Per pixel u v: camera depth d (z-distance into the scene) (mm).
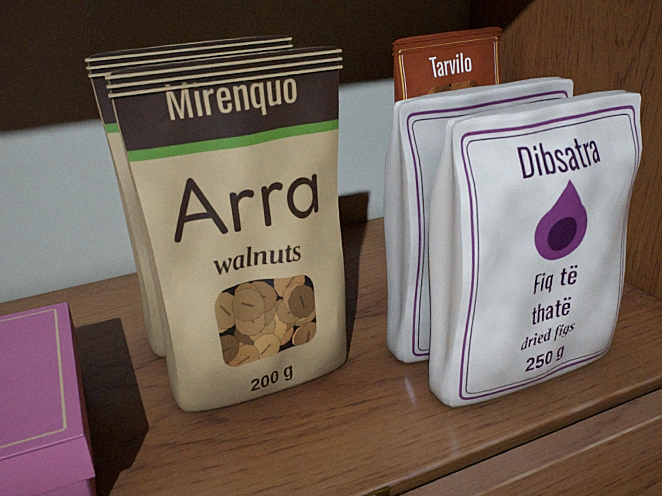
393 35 559
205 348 342
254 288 349
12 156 467
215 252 336
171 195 320
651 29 420
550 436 345
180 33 485
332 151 350
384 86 573
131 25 469
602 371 387
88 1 451
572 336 372
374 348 420
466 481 320
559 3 485
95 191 501
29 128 465
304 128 339
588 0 460
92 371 412
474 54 527
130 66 354
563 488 341
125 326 460
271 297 352
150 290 394
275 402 375
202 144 318
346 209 603
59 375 322
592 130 332
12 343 351
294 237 346
